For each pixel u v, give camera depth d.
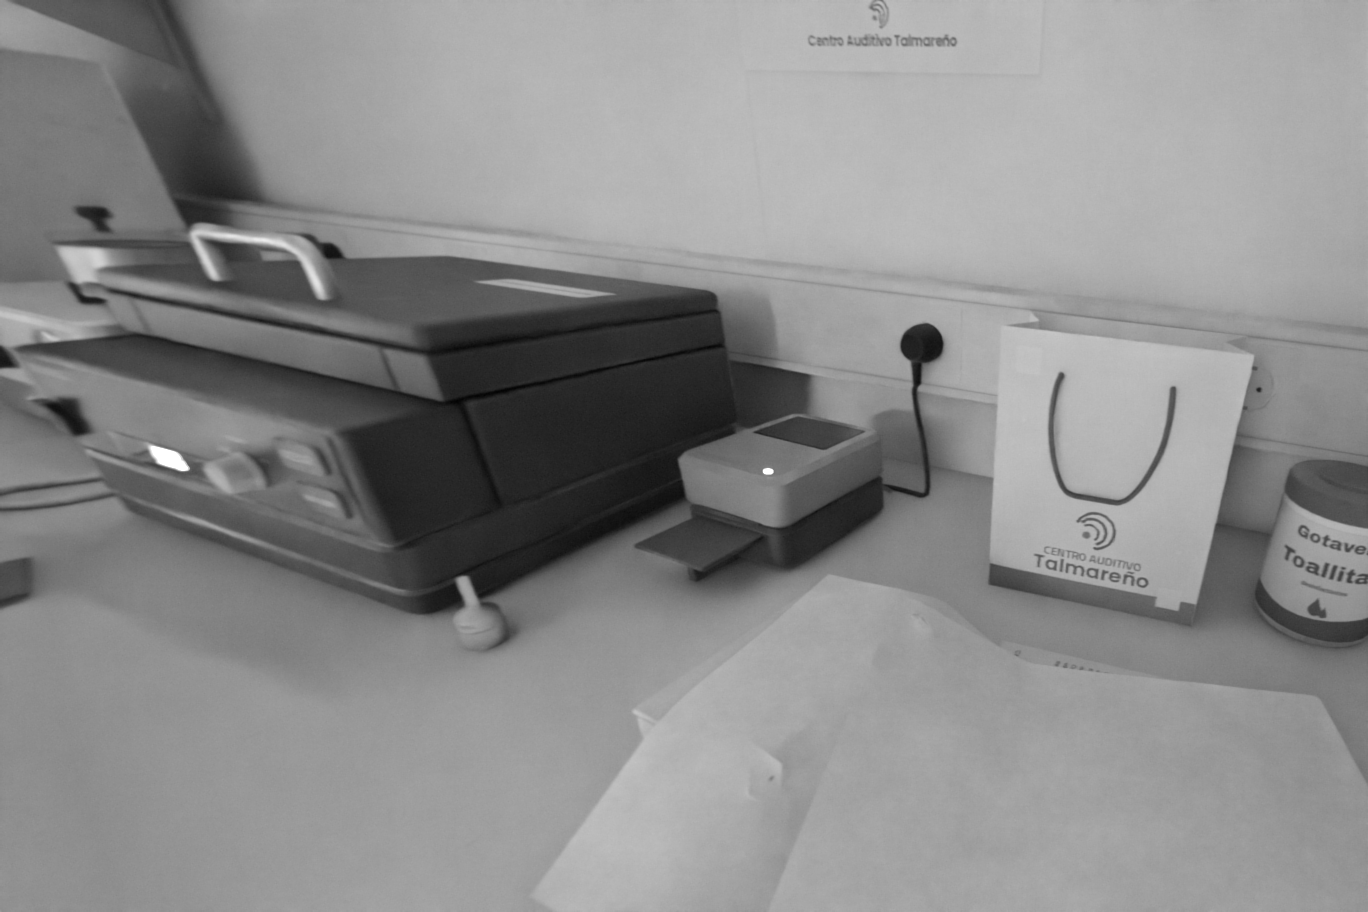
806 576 0.476
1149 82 0.482
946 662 0.347
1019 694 0.358
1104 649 0.421
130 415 0.403
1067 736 0.332
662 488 0.543
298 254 0.386
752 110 0.595
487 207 0.755
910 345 0.551
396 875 0.255
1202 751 0.331
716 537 0.453
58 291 0.624
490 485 0.410
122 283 0.439
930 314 0.566
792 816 0.255
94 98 0.717
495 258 0.716
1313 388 0.488
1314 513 0.407
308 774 0.293
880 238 0.607
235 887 0.246
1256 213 0.495
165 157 0.918
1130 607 0.458
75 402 0.423
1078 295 0.562
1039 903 0.258
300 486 0.362
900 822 0.272
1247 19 0.447
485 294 0.455
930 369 0.589
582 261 0.676
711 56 0.586
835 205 0.608
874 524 0.560
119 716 0.315
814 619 0.355
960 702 0.331
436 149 0.743
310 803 0.280
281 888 0.247
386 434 0.352
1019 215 0.555
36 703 0.319
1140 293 0.549
